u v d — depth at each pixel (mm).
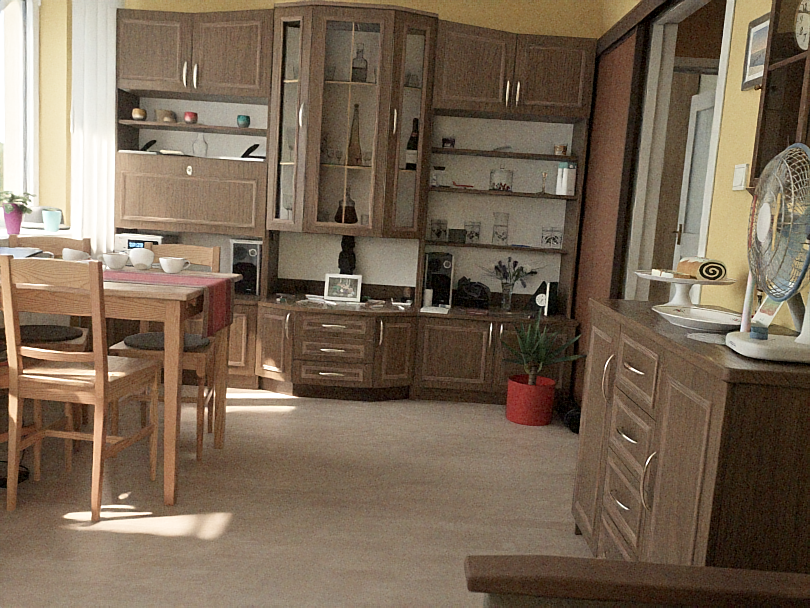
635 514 1883
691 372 1580
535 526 2608
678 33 4391
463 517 2645
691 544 1509
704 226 2632
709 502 1447
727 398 1407
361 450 3291
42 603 1933
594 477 2293
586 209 4168
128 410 3660
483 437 3596
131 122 4175
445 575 2218
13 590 1985
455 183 4328
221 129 4186
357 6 3924
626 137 3427
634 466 1905
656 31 3373
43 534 2312
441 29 4054
